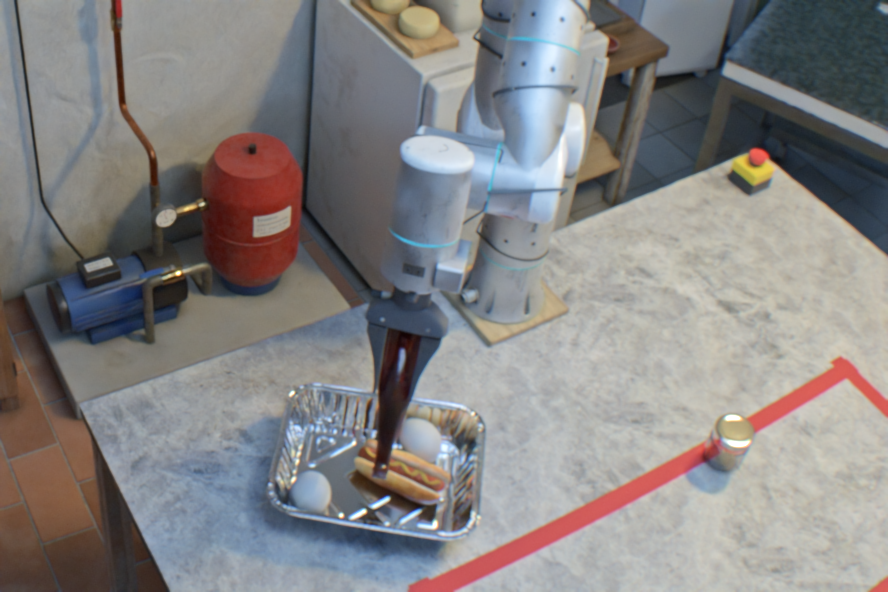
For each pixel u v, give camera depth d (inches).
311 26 123.07
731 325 73.97
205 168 117.21
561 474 65.54
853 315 73.25
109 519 78.28
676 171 139.95
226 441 69.95
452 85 101.51
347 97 118.67
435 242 55.68
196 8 116.01
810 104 101.07
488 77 66.04
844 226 80.98
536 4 57.13
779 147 139.21
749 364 70.88
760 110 149.44
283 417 68.07
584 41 106.13
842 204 131.79
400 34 107.09
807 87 101.43
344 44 116.07
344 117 120.61
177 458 69.12
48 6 109.27
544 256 73.08
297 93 127.89
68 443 111.99
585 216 134.25
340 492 66.10
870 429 64.87
